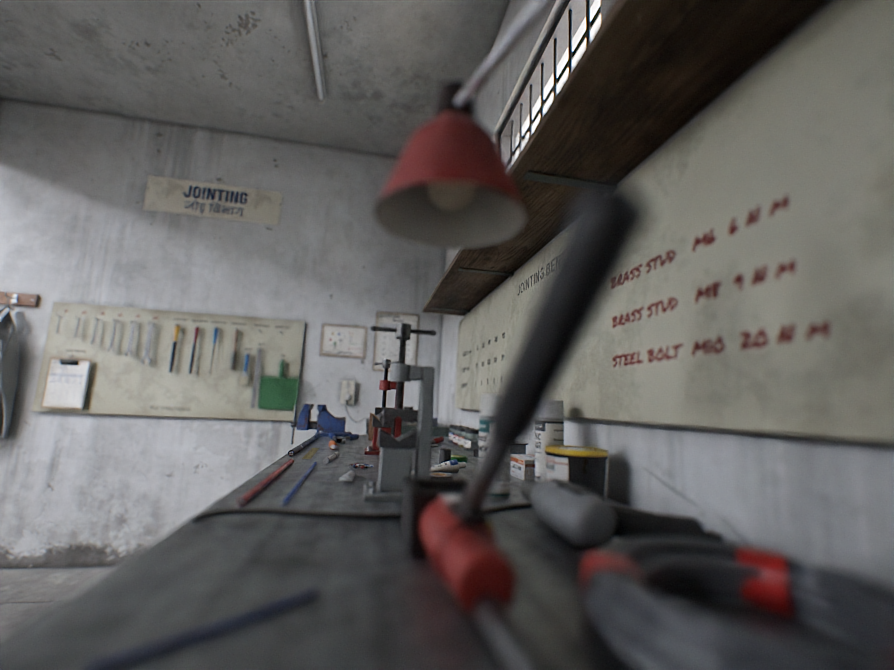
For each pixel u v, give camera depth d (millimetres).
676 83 676
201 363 2850
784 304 529
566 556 518
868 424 431
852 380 448
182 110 2931
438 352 3203
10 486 2577
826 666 229
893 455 435
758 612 392
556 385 263
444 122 426
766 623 371
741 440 611
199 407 2809
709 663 241
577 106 737
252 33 2282
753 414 559
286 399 2888
